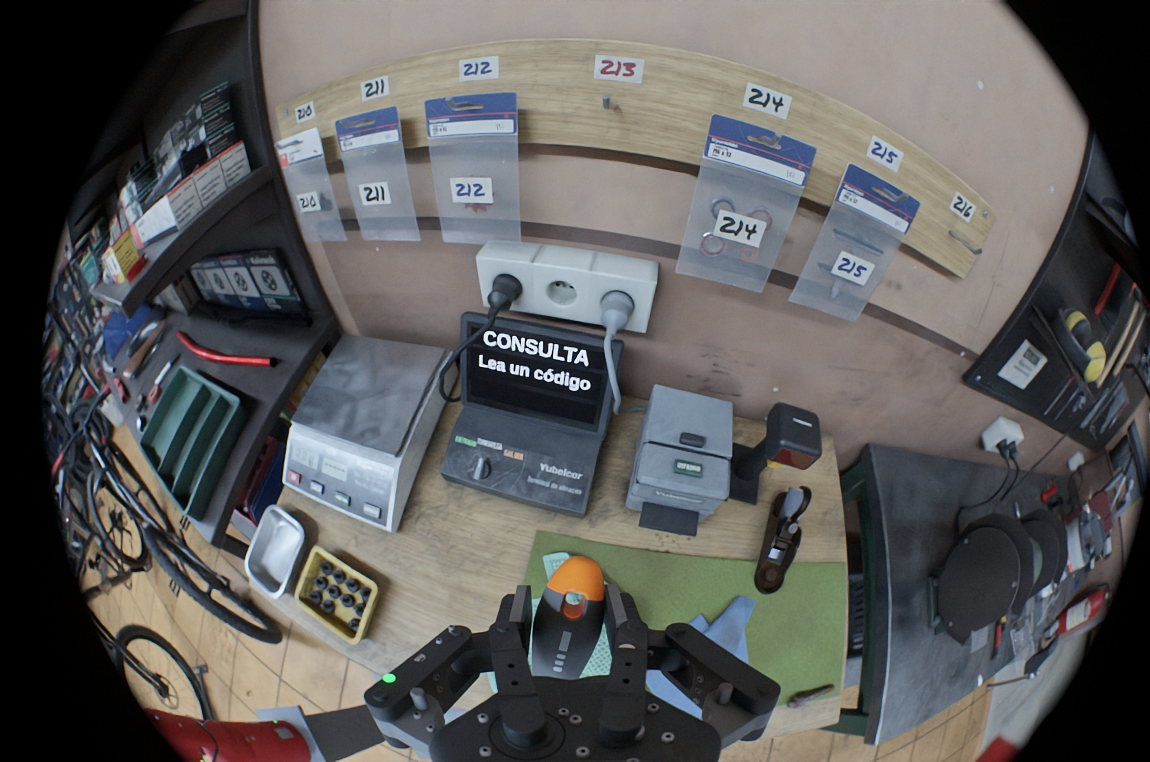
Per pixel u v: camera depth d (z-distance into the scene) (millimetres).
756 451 495
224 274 515
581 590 149
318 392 488
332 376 511
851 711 358
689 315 487
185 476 313
